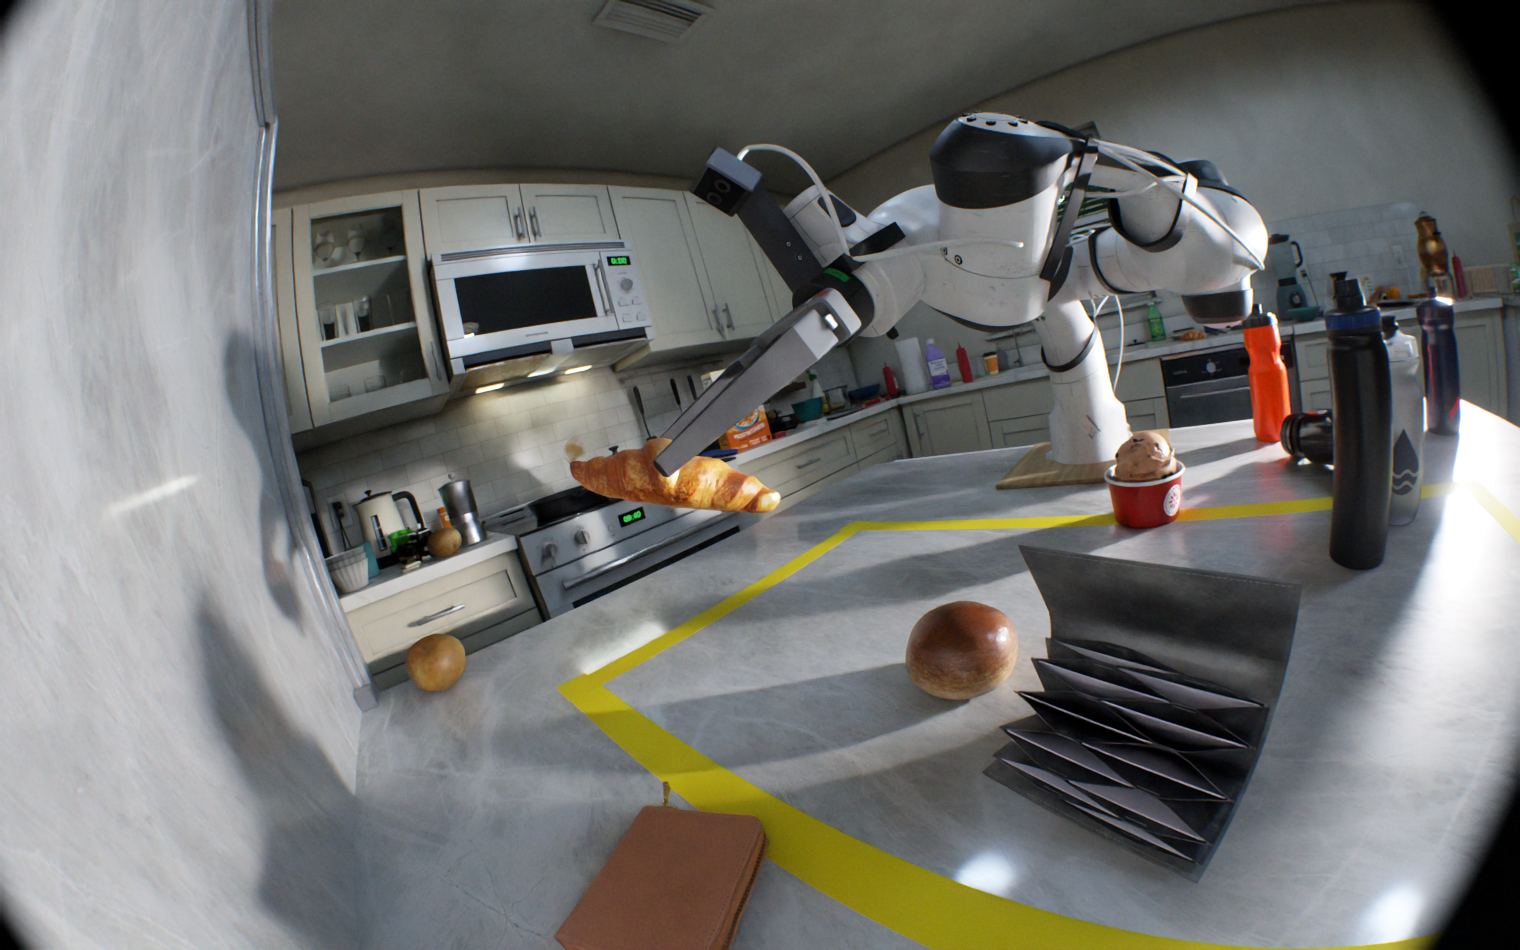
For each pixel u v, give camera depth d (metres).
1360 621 0.121
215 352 0.289
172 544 0.161
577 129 1.663
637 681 0.465
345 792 0.282
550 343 1.486
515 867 0.224
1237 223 0.241
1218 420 1.227
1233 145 1.048
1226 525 0.331
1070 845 0.148
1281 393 0.405
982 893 0.145
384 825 0.261
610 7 1.013
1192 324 1.543
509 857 0.234
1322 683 0.117
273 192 1.104
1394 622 0.092
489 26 0.928
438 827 0.264
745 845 0.205
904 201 0.360
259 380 0.448
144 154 0.107
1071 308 0.626
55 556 0.054
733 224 2.174
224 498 0.268
